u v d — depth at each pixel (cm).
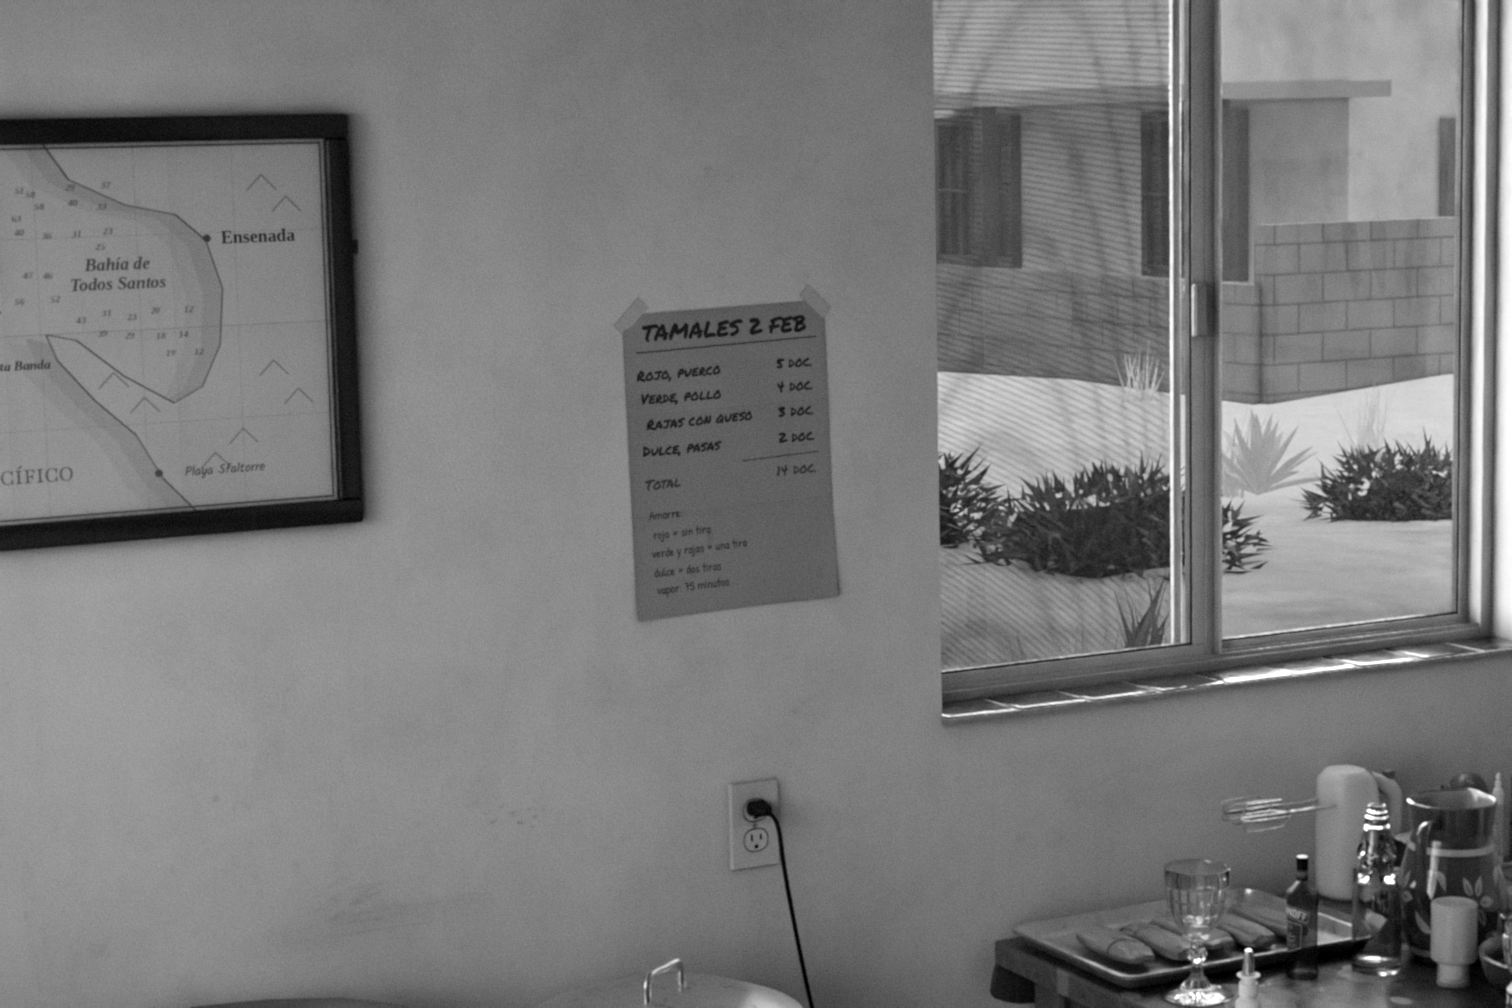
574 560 357.1
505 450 351.4
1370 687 415.0
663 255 358.1
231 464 335.3
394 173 341.4
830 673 375.0
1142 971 368.7
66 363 325.6
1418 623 432.4
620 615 360.7
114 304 327.3
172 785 337.2
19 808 329.4
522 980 359.9
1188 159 402.9
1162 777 400.3
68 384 325.9
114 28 324.9
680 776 366.8
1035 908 393.2
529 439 352.7
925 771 383.0
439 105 343.1
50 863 331.7
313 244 337.0
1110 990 361.5
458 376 347.7
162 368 330.5
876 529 375.8
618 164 354.1
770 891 374.4
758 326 365.0
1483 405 429.8
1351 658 418.0
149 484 331.3
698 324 361.2
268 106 333.8
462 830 354.2
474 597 351.7
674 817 367.0
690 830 368.3
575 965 363.0
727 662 368.1
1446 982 359.6
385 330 343.0
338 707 345.3
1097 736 394.7
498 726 354.9
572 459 355.5
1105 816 396.7
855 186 369.1
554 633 356.9
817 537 371.9
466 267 346.7
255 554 338.7
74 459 327.1
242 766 340.7
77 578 329.6
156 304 329.4
